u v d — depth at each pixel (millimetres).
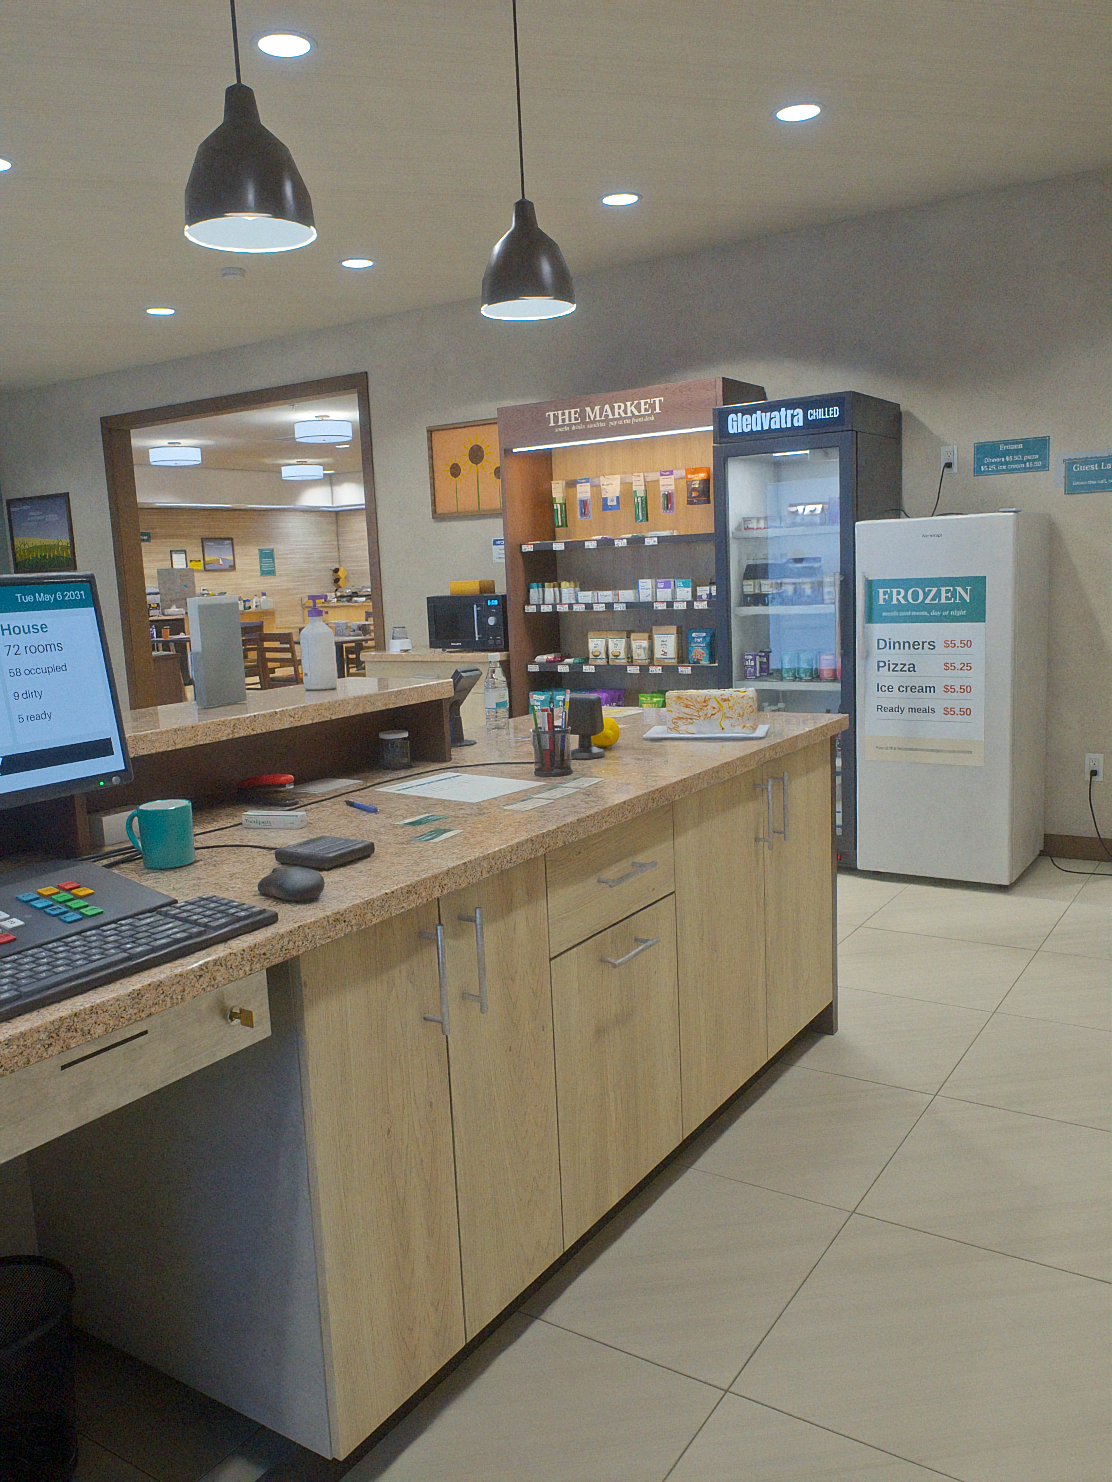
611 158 4157
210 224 1965
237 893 1645
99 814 1999
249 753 2381
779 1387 1900
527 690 5972
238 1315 1722
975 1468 1716
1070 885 4588
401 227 4874
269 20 3010
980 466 4931
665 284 5589
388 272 5596
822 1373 1928
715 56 3350
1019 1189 2449
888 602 4564
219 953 1385
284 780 2242
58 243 4877
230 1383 1759
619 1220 2402
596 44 3237
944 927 4151
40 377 7964
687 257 5507
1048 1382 1885
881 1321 2051
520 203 2514
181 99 3477
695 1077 2540
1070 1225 2313
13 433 8595
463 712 6007
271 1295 1671
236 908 1506
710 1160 2624
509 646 5868
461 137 3888
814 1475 1717
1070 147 4270
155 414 7690
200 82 3365
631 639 5632
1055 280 4669
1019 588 4375
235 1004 1439
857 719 4708
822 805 3107
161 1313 1832
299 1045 1557
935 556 4439
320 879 1595
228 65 3262
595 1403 1885
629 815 2180
